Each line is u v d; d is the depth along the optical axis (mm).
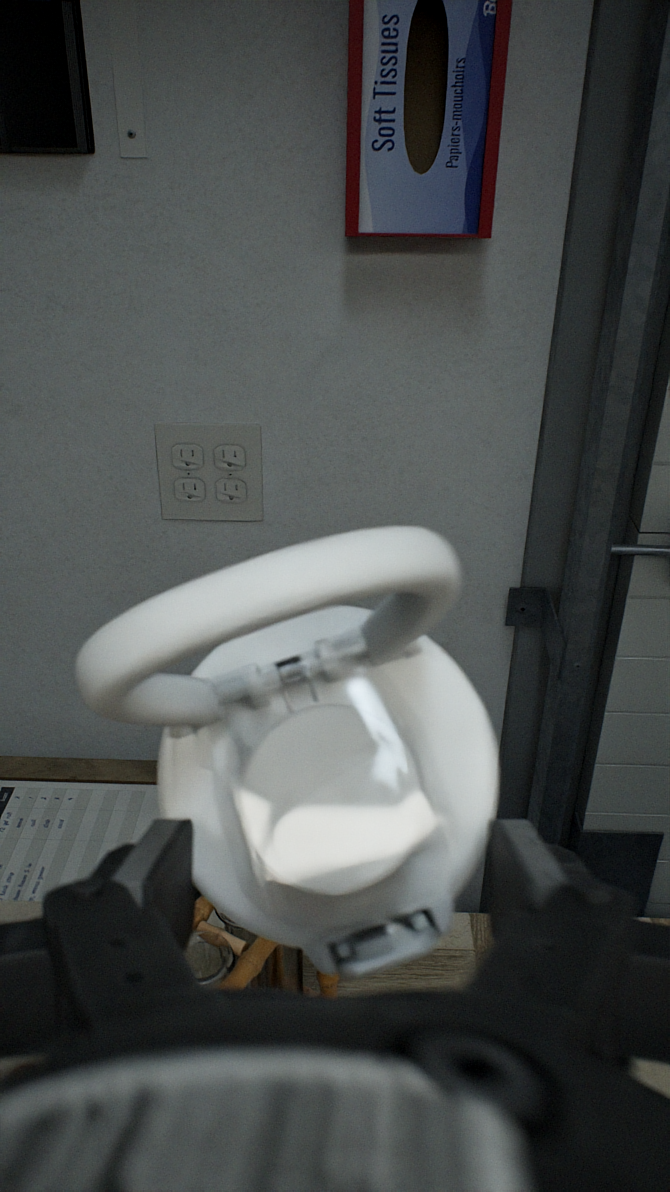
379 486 1046
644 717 1092
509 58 837
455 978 790
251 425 1011
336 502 1058
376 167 818
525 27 825
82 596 1131
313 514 1066
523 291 936
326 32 833
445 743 180
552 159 876
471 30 765
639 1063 724
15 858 1065
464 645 1145
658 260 779
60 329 973
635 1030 125
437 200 830
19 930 134
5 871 1048
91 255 935
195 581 124
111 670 127
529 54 835
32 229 925
